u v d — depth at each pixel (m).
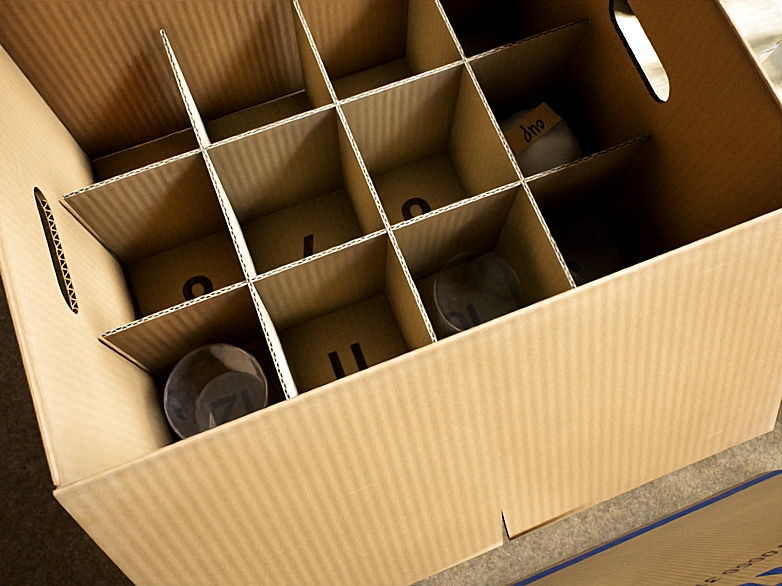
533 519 0.535
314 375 0.675
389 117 0.636
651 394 0.486
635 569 0.993
